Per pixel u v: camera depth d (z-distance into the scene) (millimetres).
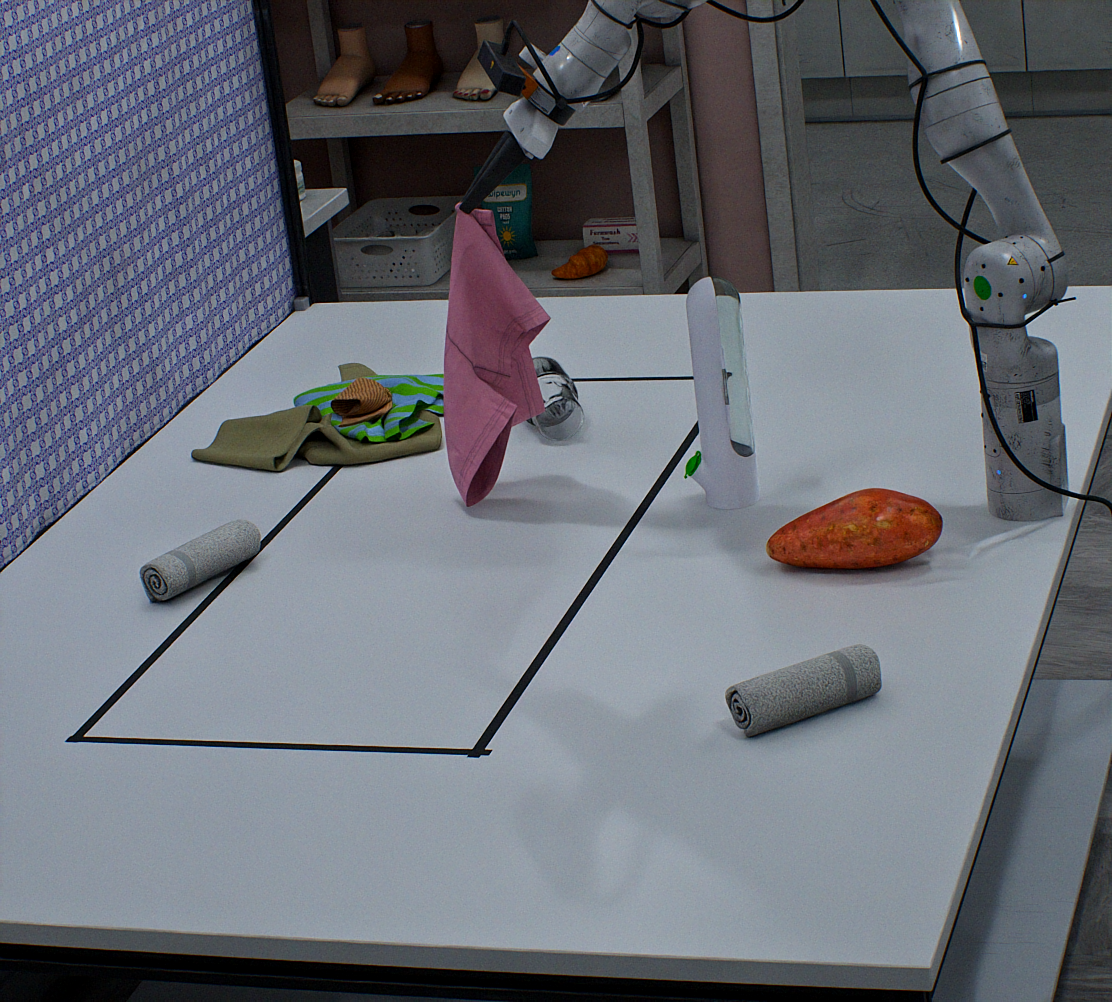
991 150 3254
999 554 3260
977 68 3255
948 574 3224
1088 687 4343
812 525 3250
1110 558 5371
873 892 2572
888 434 3665
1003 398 3295
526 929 2583
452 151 6119
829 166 8236
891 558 3235
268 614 3343
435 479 3701
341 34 5935
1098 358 3846
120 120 3901
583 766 2879
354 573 3432
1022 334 3250
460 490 3572
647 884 2636
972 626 3085
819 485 3526
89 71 3815
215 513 3677
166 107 4037
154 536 3625
